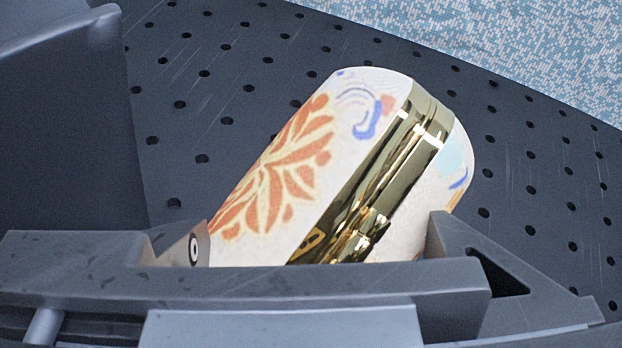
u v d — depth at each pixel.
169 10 0.544
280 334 0.064
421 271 0.069
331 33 0.559
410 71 0.537
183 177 0.395
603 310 0.373
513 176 0.459
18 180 0.169
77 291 0.067
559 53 0.514
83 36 0.148
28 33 0.137
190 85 0.466
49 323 0.068
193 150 0.415
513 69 0.556
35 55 0.139
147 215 0.249
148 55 0.486
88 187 0.202
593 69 0.510
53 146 0.172
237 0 0.577
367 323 0.065
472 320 0.070
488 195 0.437
